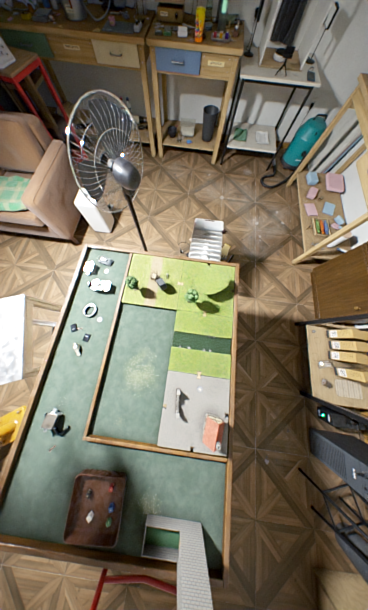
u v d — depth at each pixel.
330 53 1.472
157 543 0.514
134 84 1.824
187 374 0.644
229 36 1.264
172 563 0.504
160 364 0.670
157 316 0.728
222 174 2.025
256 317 1.510
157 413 0.620
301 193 1.728
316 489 1.158
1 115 1.055
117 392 0.637
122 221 1.784
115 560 0.492
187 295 0.642
